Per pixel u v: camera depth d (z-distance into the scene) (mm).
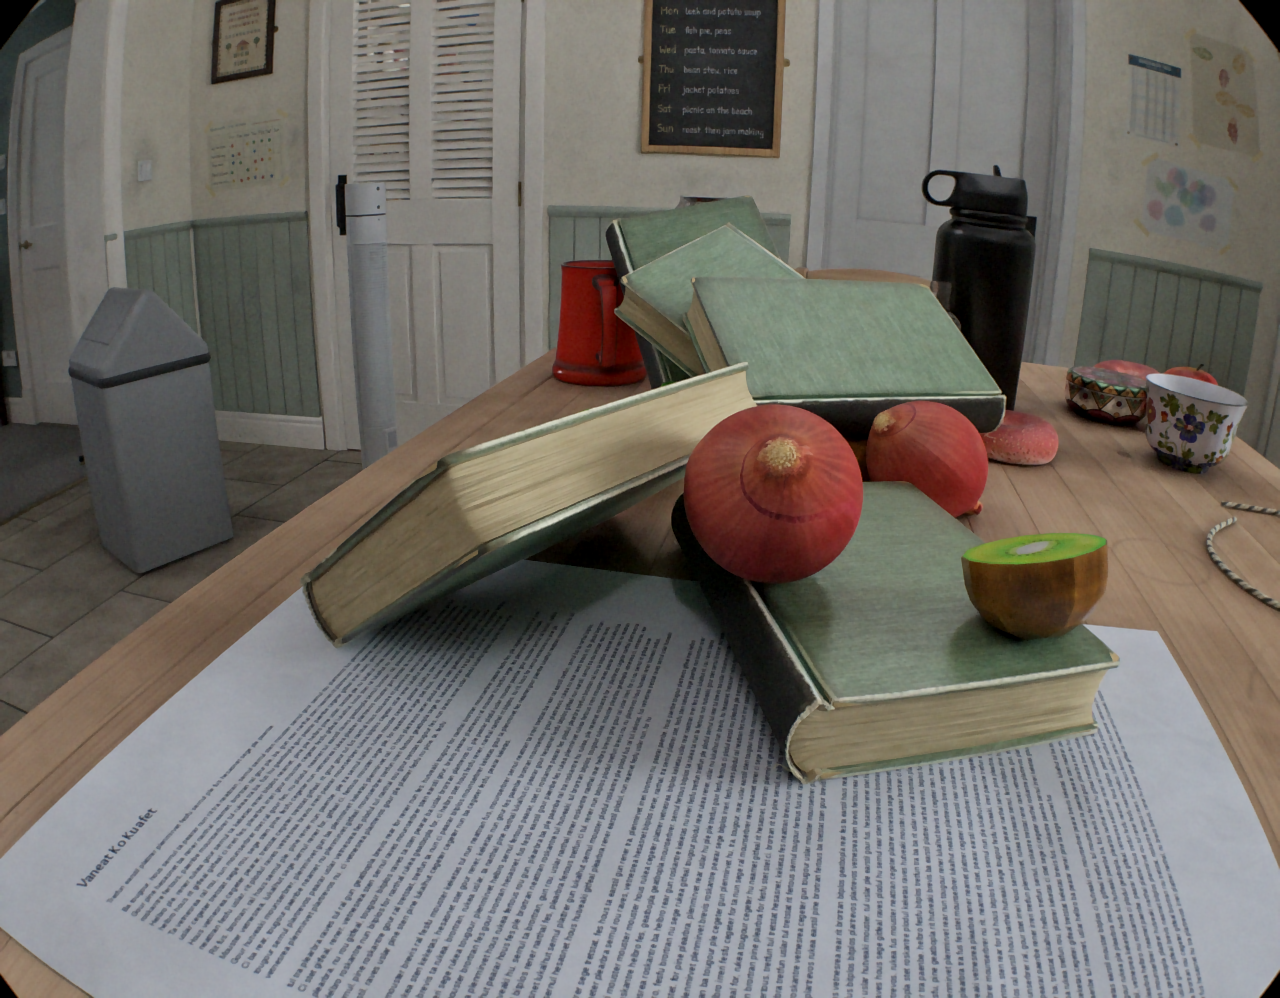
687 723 303
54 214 3351
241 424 3476
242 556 421
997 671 274
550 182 2816
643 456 329
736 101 2569
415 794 261
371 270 2005
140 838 226
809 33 2434
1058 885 221
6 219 3421
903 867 233
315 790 259
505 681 325
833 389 501
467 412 681
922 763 277
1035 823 247
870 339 542
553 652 346
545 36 2620
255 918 205
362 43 2760
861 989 192
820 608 315
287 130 2943
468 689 319
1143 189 2348
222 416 3492
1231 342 2437
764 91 2536
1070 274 2510
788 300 556
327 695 309
